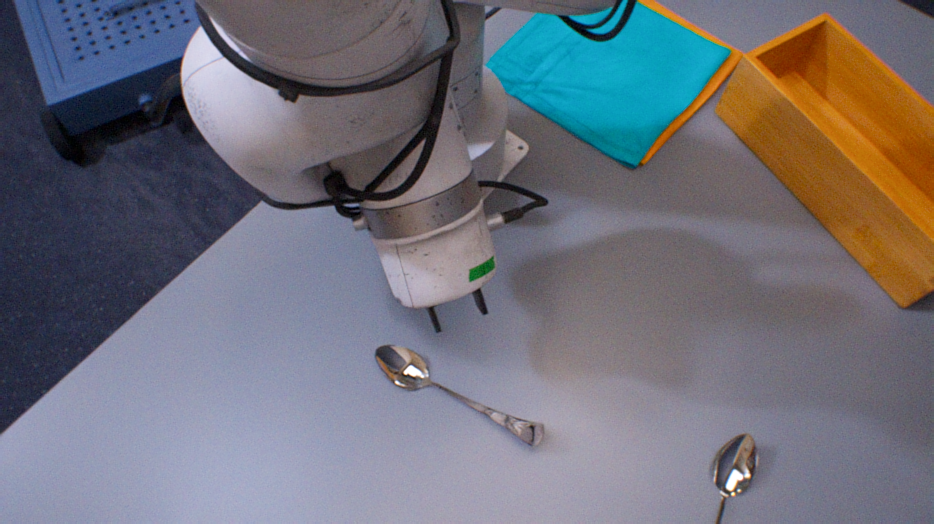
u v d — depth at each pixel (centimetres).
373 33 22.8
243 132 29.6
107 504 48.4
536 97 65.3
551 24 69.5
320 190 39.3
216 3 19.4
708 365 53.9
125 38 161.2
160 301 55.5
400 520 48.3
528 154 62.7
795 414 52.2
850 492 49.7
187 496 48.7
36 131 170.2
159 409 51.5
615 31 38.1
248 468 49.7
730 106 62.9
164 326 54.5
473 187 42.6
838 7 72.1
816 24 60.2
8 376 141.9
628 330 55.1
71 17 163.9
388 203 40.4
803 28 59.9
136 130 170.9
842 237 58.3
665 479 49.9
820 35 61.8
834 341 55.0
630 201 60.6
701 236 59.2
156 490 48.9
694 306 56.2
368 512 48.5
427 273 43.3
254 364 53.3
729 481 49.8
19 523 47.7
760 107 59.5
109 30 162.2
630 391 52.8
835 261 58.3
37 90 176.1
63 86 153.7
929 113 56.1
